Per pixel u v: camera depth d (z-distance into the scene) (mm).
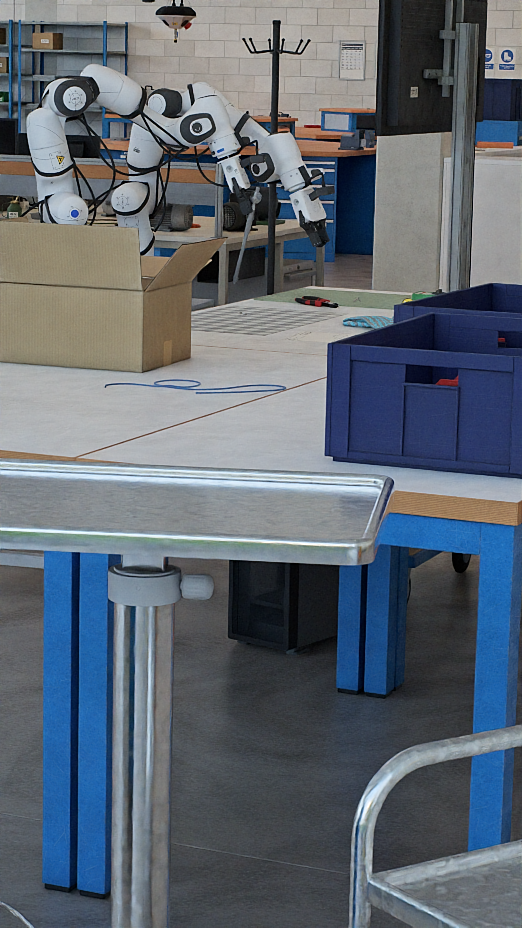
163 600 3249
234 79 26755
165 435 4347
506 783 3873
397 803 4813
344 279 16409
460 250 11133
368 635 5588
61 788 4218
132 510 3233
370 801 2241
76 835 4253
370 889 2249
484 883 2285
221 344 5755
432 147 14022
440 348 4601
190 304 5440
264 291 11241
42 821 4649
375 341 4274
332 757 5121
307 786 4912
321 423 4534
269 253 9886
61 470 3517
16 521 3138
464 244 11225
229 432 4399
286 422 4536
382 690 5596
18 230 5225
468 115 11112
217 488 3414
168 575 3251
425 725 5385
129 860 3322
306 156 17607
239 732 5295
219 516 3205
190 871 4382
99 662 4142
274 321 6283
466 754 2301
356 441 4079
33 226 5207
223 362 5414
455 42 10946
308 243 17733
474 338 4570
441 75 10966
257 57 26592
